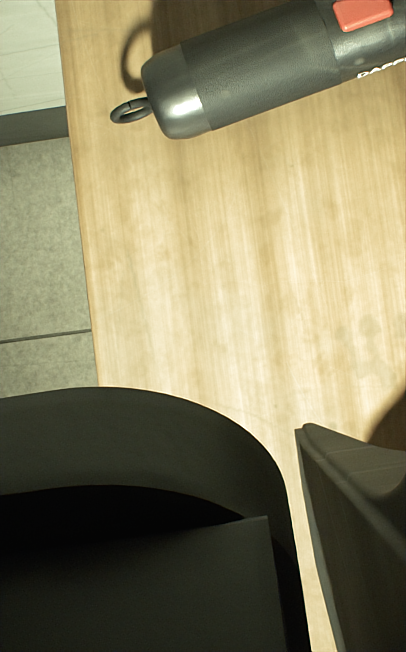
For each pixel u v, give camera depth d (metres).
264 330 0.391
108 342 0.394
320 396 0.388
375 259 0.391
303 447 0.123
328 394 0.388
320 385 0.389
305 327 0.390
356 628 0.101
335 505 0.098
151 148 0.398
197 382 0.391
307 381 0.389
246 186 0.395
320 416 0.388
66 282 1.148
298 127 0.396
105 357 0.394
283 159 0.395
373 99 0.395
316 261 0.392
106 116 0.400
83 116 0.401
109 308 0.395
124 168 0.398
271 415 0.389
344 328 0.390
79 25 0.403
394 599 0.070
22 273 1.151
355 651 0.107
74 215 1.152
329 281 0.391
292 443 0.388
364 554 0.082
